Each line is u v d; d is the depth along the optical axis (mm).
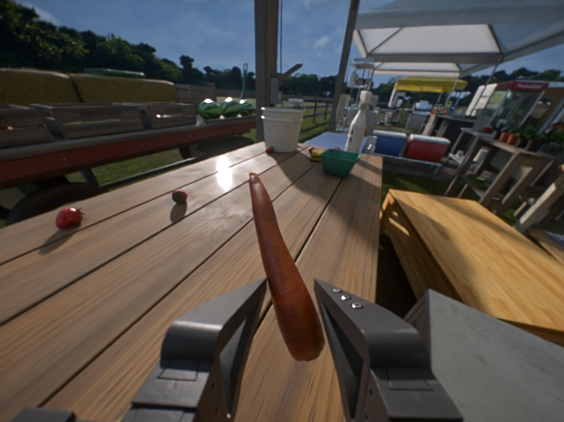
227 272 264
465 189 2346
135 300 222
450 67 6457
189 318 69
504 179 1581
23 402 144
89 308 211
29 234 304
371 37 4023
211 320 69
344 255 306
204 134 1808
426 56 4711
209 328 64
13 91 1182
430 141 3275
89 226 334
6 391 148
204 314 73
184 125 1692
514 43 3627
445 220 1229
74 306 211
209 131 1852
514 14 2212
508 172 1548
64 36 41347
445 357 261
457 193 2759
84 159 1081
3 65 29616
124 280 244
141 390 52
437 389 51
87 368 164
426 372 55
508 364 256
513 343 280
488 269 871
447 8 2427
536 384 238
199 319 69
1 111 832
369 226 381
